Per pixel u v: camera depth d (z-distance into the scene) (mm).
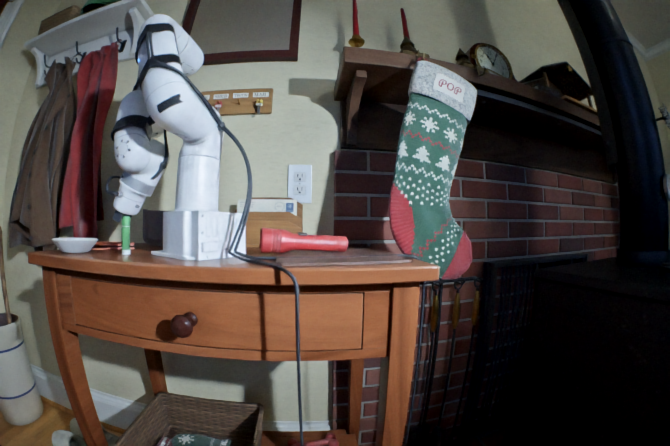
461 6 834
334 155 745
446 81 510
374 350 349
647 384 181
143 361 689
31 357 620
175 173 719
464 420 736
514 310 788
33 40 503
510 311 786
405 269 329
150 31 306
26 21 499
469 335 766
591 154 863
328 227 757
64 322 301
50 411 558
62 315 301
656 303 207
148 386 687
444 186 522
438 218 528
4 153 604
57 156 591
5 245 623
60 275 303
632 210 383
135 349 688
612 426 216
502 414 766
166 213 383
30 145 507
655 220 324
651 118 314
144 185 435
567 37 911
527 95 601
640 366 207
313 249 473
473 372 746
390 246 744
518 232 790
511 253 783
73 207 579
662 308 193
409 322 348
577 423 299
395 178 522
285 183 749
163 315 322
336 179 735
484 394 753
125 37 685
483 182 779
